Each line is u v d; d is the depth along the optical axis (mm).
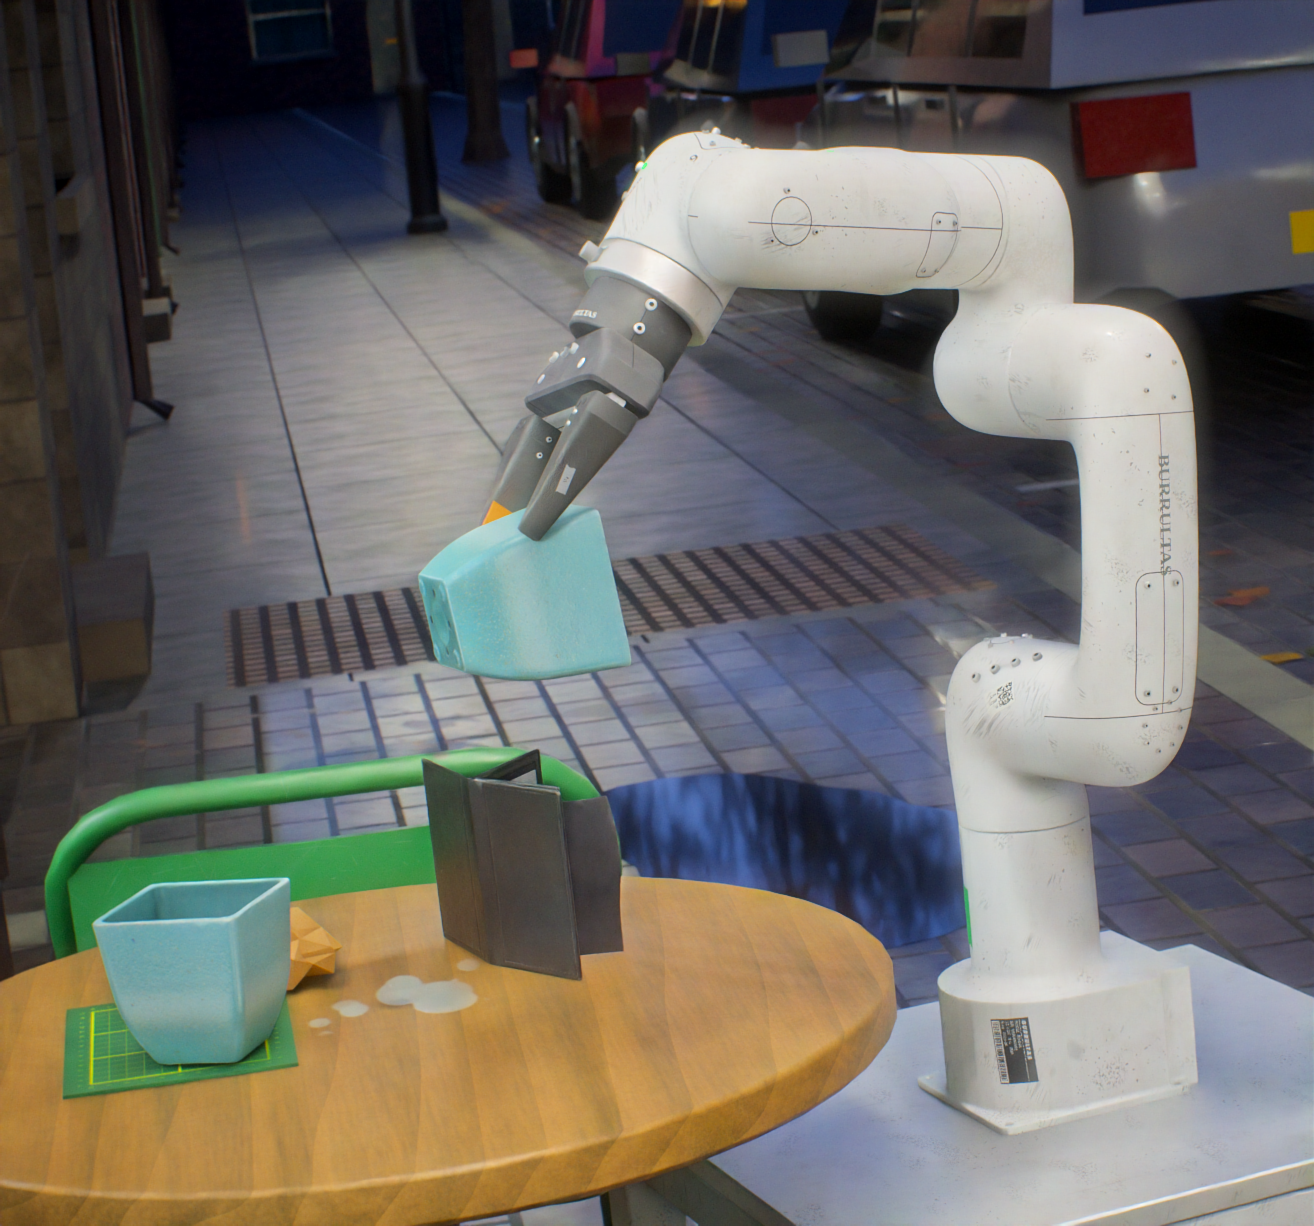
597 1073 1856
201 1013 1900
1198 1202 1955
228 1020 1899
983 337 2052
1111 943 2190
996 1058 2098
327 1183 1718
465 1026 1966
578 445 1838
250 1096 1871
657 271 1891
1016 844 2089
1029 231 2039
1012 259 2041
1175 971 2123
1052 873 2094
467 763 2366
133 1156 1786
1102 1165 2010
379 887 2375
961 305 2083
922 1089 2181
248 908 1899
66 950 2394
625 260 1895
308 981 2090
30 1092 1913
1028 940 2099
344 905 2263
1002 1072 2098
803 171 1882
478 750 2371
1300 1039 2202
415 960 2114
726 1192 2062
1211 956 2404
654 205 1905
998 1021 2092
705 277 1901
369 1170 1732
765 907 2159
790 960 2036
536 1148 1743
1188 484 2004
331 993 2059
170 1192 1725
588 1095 1820
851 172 1900
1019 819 2086
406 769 2361
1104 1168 2004
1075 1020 2088
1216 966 2379
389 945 2154
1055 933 2100
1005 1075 2097
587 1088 1832
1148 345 1984
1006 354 2031
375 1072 1895
